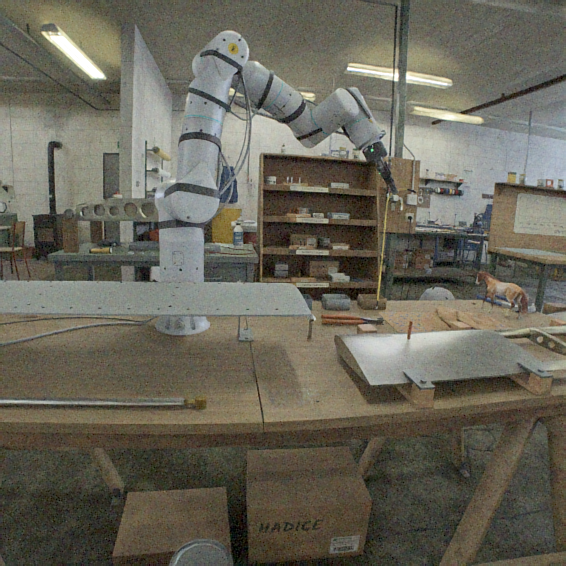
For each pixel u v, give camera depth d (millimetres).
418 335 909
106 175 6840
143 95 4410
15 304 694
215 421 610
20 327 972
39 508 1261
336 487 1165
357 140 1142
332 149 7350
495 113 6514
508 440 879
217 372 792
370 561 1130
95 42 4194
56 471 1455
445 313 1218
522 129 7481
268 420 621
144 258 2332
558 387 742
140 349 886
